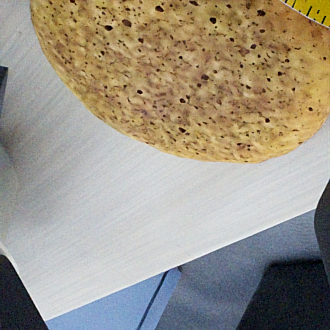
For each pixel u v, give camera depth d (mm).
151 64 182
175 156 223
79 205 272
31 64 220
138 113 199
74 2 177
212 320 2405
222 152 197
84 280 320
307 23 155
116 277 304
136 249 278
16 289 88
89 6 176
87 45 186
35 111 238
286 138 182
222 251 2057
